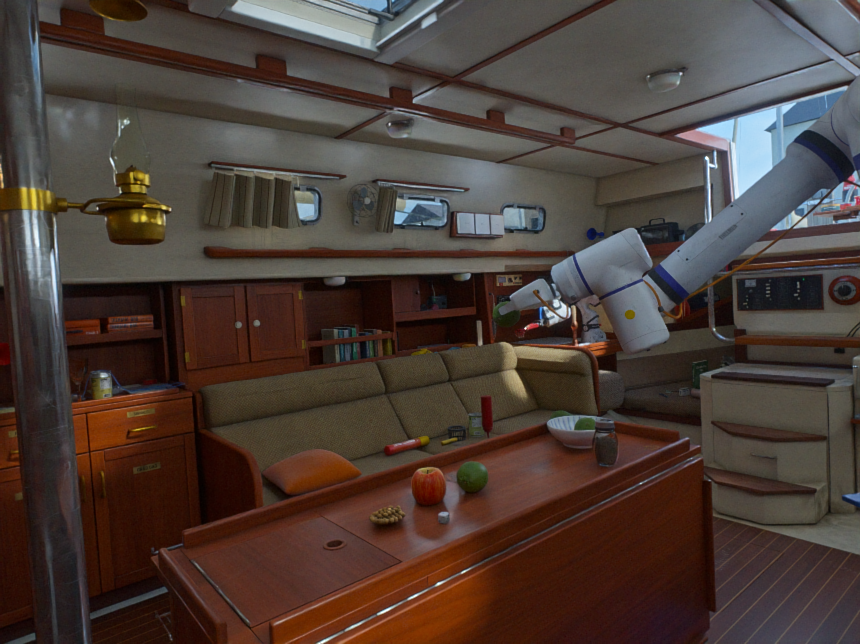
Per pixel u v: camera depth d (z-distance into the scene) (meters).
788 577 2.082
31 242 0.849
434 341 4.093
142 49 1.553
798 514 2.500
